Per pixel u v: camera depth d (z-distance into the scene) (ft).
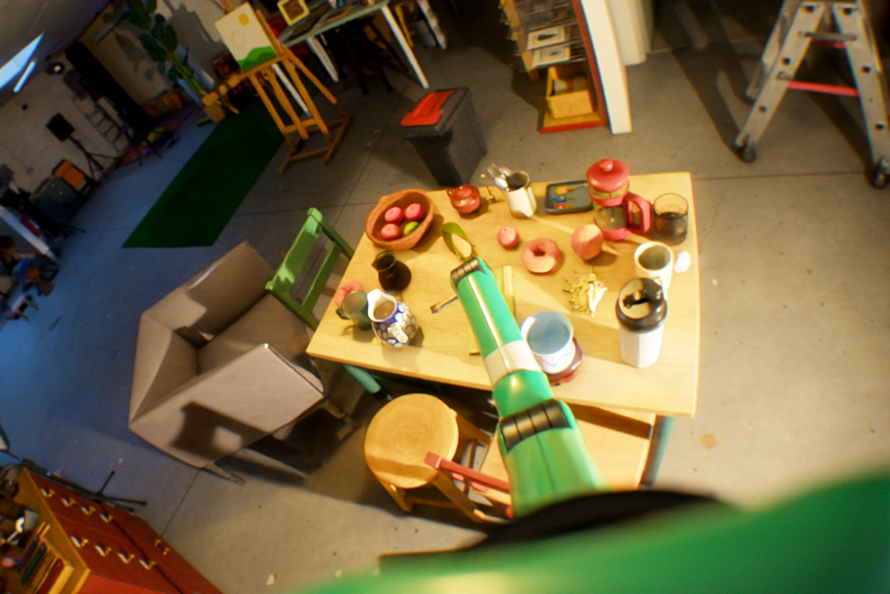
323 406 5.643
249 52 11.219
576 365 2.552
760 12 5.496
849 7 2.197
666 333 2.337
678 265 2.439
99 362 12.100
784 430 2.683
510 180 3.772
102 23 26.138
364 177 10.287
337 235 5.605
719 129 5.080
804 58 4.414
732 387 3.311
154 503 7.287
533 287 3.250
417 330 3.615
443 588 0.203
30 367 15.239
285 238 10.572
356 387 6.596
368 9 10.180
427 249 4.248
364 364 3.836
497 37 10.946
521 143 7.808
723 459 2.990
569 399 2.553
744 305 3.658
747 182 4.356
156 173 21.549
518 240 3.630
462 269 2.561
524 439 1.491
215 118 20.692
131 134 32.360
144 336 6.592
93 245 20.145
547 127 7.513
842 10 2.287
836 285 2.901
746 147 4.355
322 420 6.547
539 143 7.505
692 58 6.176
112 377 11.111
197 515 6.591
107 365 11.698
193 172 18.006
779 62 3.326
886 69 2.978
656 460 2.834
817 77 4.108
